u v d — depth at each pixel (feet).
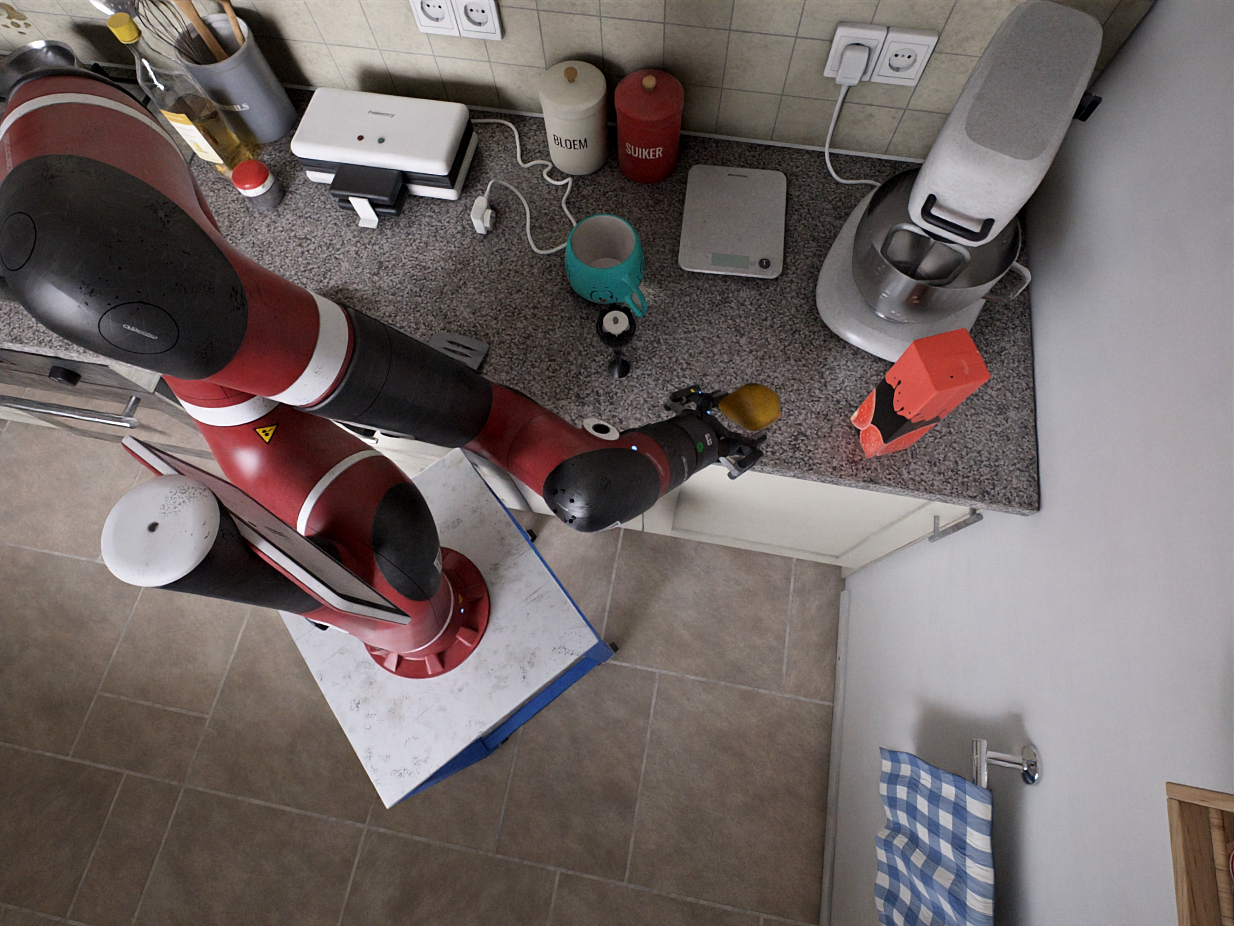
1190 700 1.958
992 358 3.175
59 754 5.384
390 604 2.021
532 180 3.642
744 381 3.163
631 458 2.132
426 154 3.338
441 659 3.220
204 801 5.231
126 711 5.491
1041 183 3.389
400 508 2.317
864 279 2.855
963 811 2.676
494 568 3.413
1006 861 2.737
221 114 3.666
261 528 1.764
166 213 1.219
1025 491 2.932
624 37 3.246
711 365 3.199
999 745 2.932
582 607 5.708
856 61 3.020
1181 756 1.956
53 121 1.256
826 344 3.225
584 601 5.726
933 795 2.944
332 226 3.562
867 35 2.971
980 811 2.580
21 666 5.644
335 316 1.554
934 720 3.606
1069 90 2.279
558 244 3.481
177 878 5.043
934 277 3.129
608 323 2.784
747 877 4.954
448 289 3.396
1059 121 2.230
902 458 3.002
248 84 3.460
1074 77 2.301
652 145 3.343
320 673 3.246
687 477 2.414
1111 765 2.234
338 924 4.912
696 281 3.376
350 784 5.250
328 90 3.518
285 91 3.746
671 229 3.498
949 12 2.847
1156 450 2.266
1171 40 2.537
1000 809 2.842
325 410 1.620
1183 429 2.159
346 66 3.734
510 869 5.011
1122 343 2.540
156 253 1.178
